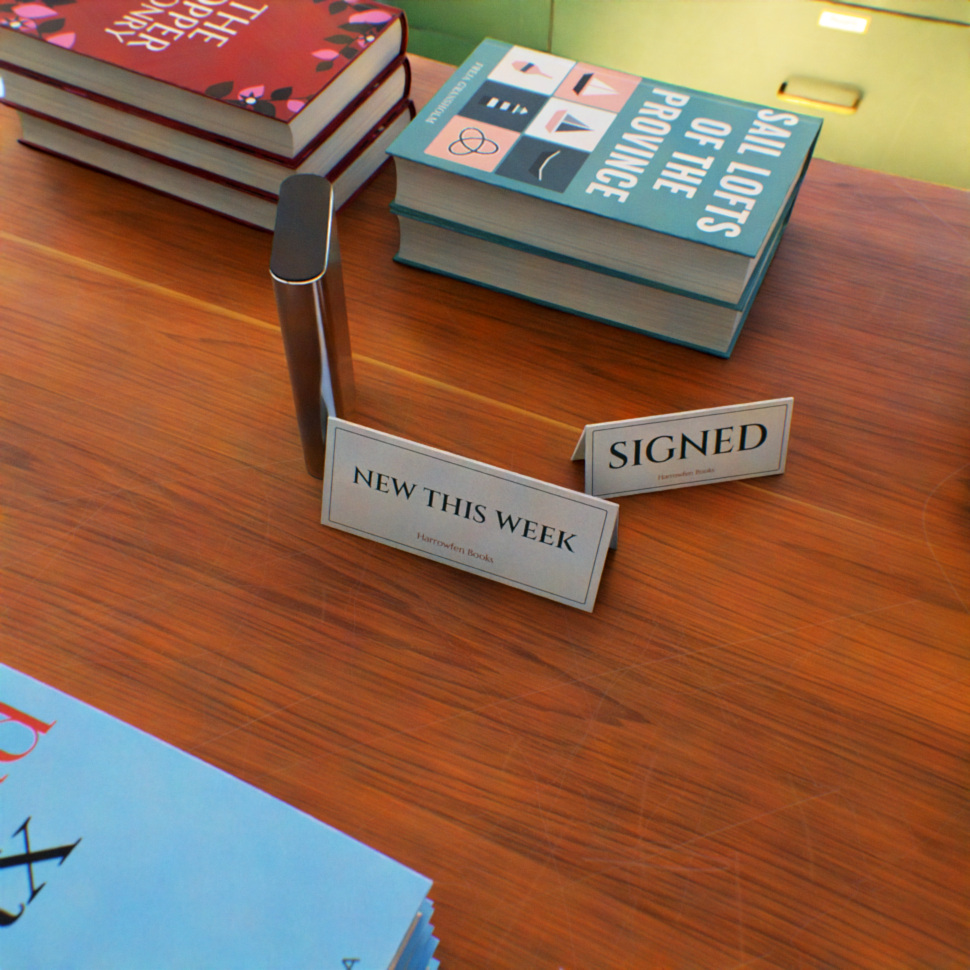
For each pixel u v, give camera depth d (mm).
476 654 543
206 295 715
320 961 362
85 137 784
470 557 569
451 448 633
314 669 535
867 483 625
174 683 528
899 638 558
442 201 699
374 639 547
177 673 532
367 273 736
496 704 525
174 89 711
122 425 637
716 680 538
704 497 614
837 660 548
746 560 586
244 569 573
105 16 745
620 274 672
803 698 533
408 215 709
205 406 649
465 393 664
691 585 574
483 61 751
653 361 687
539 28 2044
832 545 595
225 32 741
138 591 562
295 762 503
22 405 645
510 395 664
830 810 497
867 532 602
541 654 544
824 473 629
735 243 629
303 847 385
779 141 697
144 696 524
